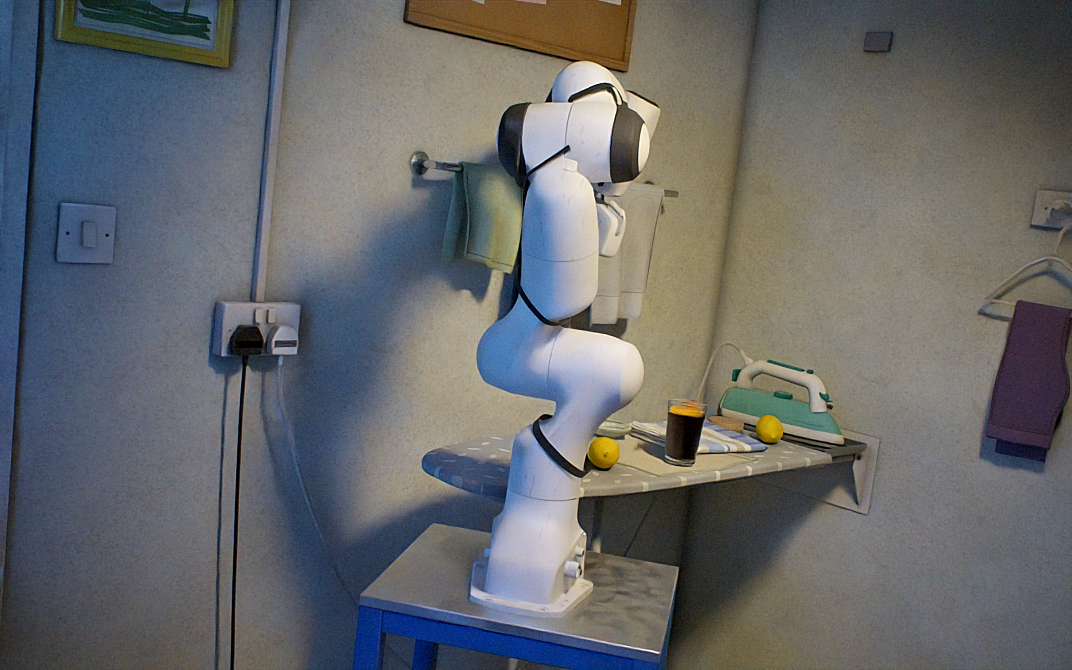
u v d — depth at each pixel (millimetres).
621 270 2489
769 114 2770
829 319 2660
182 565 1965
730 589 2859
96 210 1746
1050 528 2313
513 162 1661
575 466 1752
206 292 1907
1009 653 2373
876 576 2581
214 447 1968
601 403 1713
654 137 2609
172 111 1812
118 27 1725
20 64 1628
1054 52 2301
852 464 2553
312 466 2115
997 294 2385
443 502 2356
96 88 1724
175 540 1947
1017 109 2354
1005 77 2370
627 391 1707
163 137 1809
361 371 2155
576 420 1720
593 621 1672
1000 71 2378
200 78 1835
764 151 2781
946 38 2458
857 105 2606
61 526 1805
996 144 2384
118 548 1878
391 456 2240
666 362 2781
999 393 2325
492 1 2205
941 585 2475
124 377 1834
